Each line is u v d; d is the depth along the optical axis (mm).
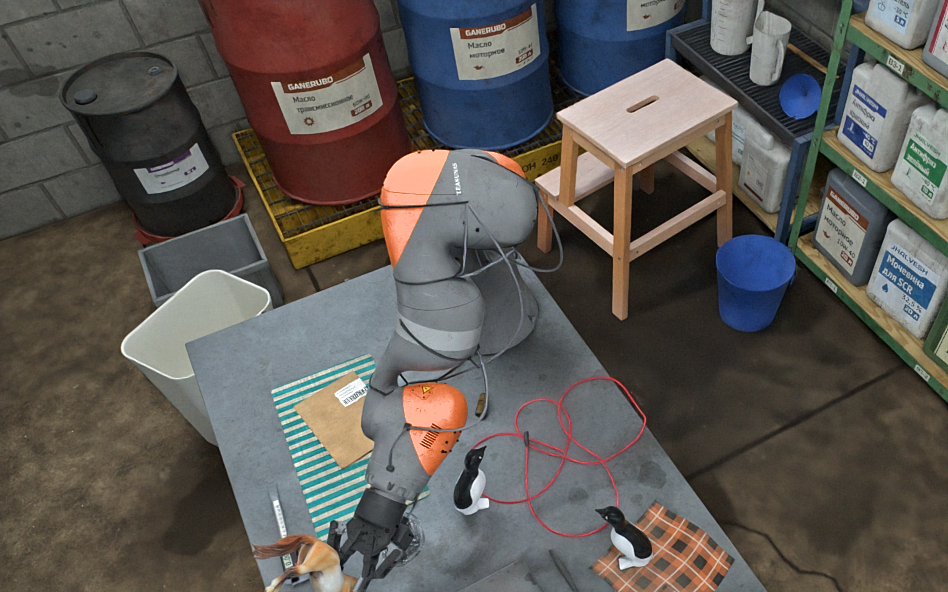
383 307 1898
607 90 2724
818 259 2985
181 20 3086
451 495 1590
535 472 1618
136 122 2739
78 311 3078
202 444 2700
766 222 3126
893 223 2609
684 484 1596
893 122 2383
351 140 2990
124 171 2879
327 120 2892
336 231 3152
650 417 2736
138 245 3295
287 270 3193
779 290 2776
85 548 2475
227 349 1827
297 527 1553
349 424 1689
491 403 1724
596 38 3339
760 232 3281
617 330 2974
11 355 2950
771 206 3113
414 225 1139
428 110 3334
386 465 1294
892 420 2713
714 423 2717
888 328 2776
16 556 2463
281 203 3424
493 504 1576
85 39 2969
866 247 2745
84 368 2907
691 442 2673
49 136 3136
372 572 1300
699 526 1540
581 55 3452
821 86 2956
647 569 1488
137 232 3176
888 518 2493
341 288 1938
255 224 3361
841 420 2716
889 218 2649
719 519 2500
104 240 3317
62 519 2537
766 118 2847
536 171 3456
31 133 3101
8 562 2451
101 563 2444
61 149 3192
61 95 2745
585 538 1529
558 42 3590
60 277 3191
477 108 3212
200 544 2477
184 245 2979
